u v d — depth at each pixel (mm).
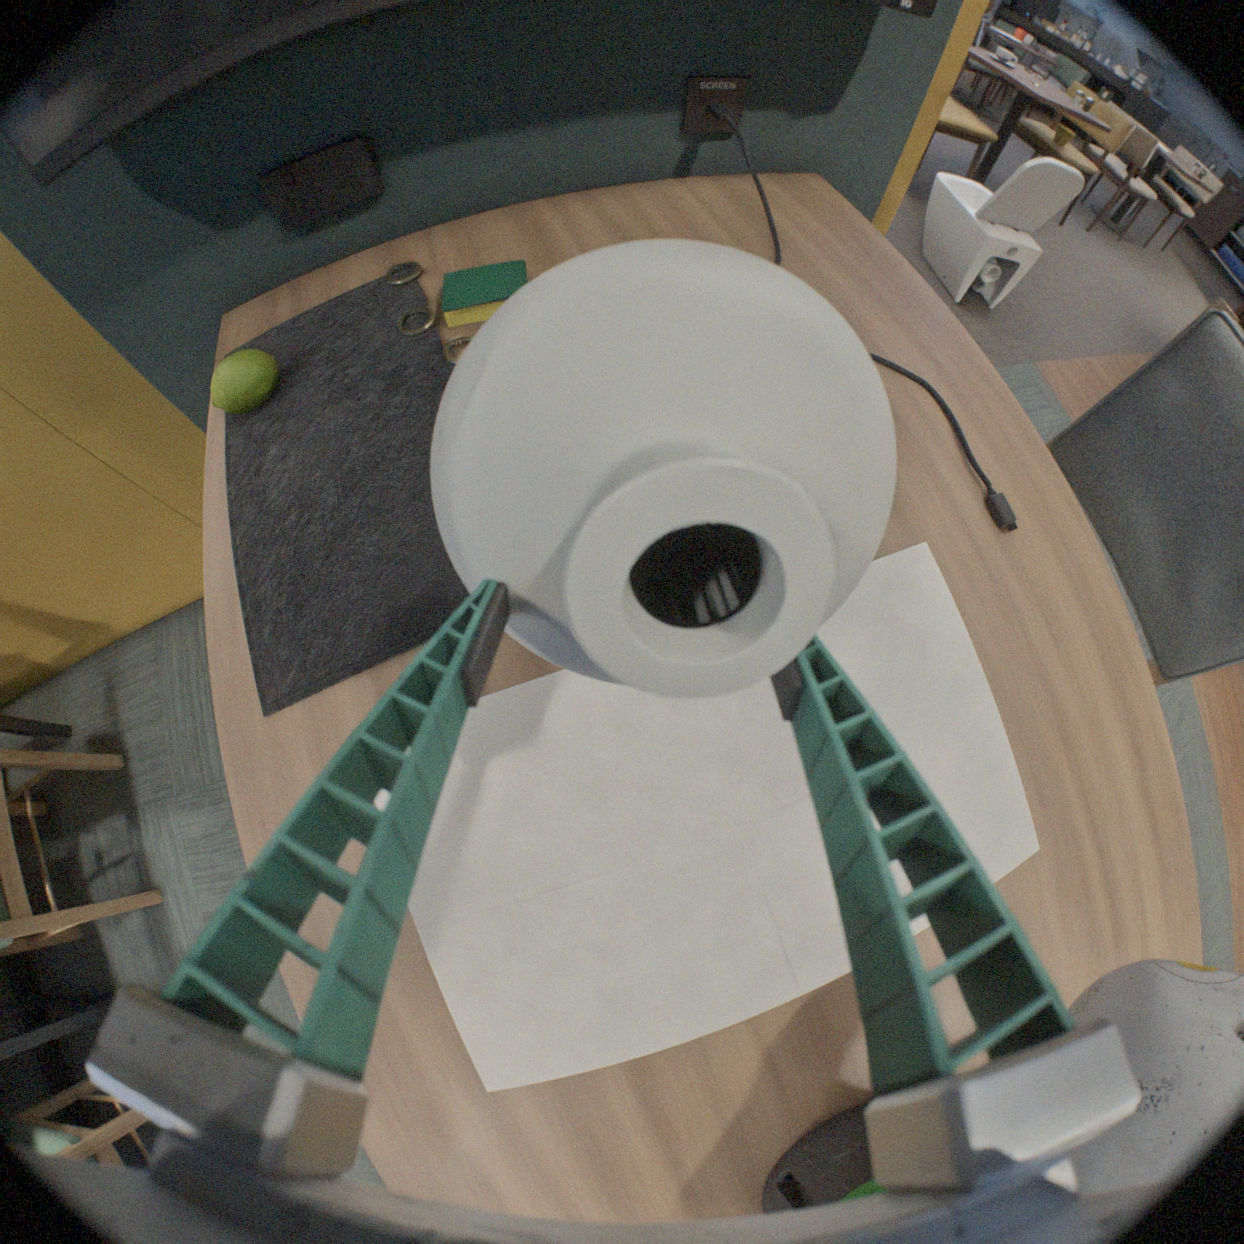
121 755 995
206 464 375
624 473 82
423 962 276
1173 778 296
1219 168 1846
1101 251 1708
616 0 258
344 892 52
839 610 338
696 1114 246
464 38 264
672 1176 230
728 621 87
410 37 247
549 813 303
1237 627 356
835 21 285
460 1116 244
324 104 277
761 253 440
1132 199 1605
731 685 84
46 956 806
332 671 322
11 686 963
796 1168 214
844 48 319
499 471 94
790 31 301
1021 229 1127
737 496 65
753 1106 247
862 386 86
